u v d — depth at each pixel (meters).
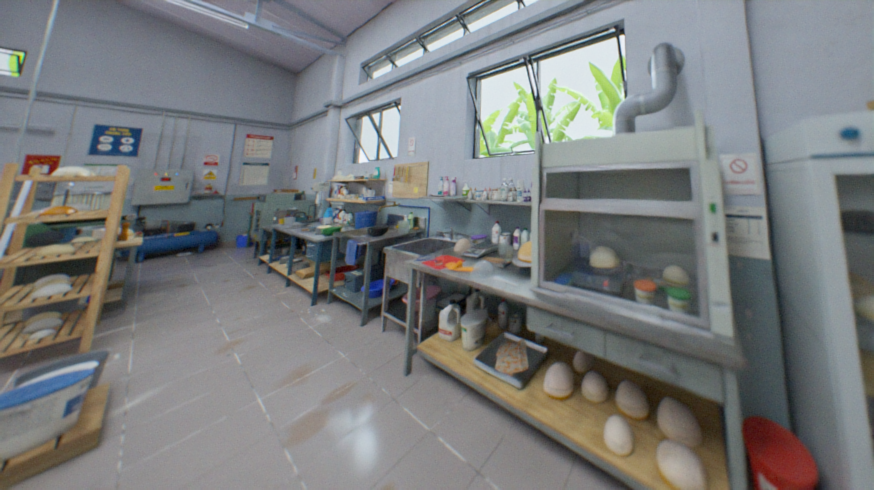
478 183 2.494
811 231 0.865
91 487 1.090
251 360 1.862
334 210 4.307
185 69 5.008
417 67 3.229
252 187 5.682
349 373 1.720
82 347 1.967
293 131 6.100
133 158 4.481
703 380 0.837
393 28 3.824
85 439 1.235
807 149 0.853
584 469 1.129
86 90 4.163
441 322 1.847
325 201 4.339
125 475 1.134
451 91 2.884
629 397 1.236
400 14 3.748
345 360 1.847
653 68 1.441
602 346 1.022
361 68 4.378
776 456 0.917
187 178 4.858
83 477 1.128
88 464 1.181
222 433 1.318
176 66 4.921
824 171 0.821
